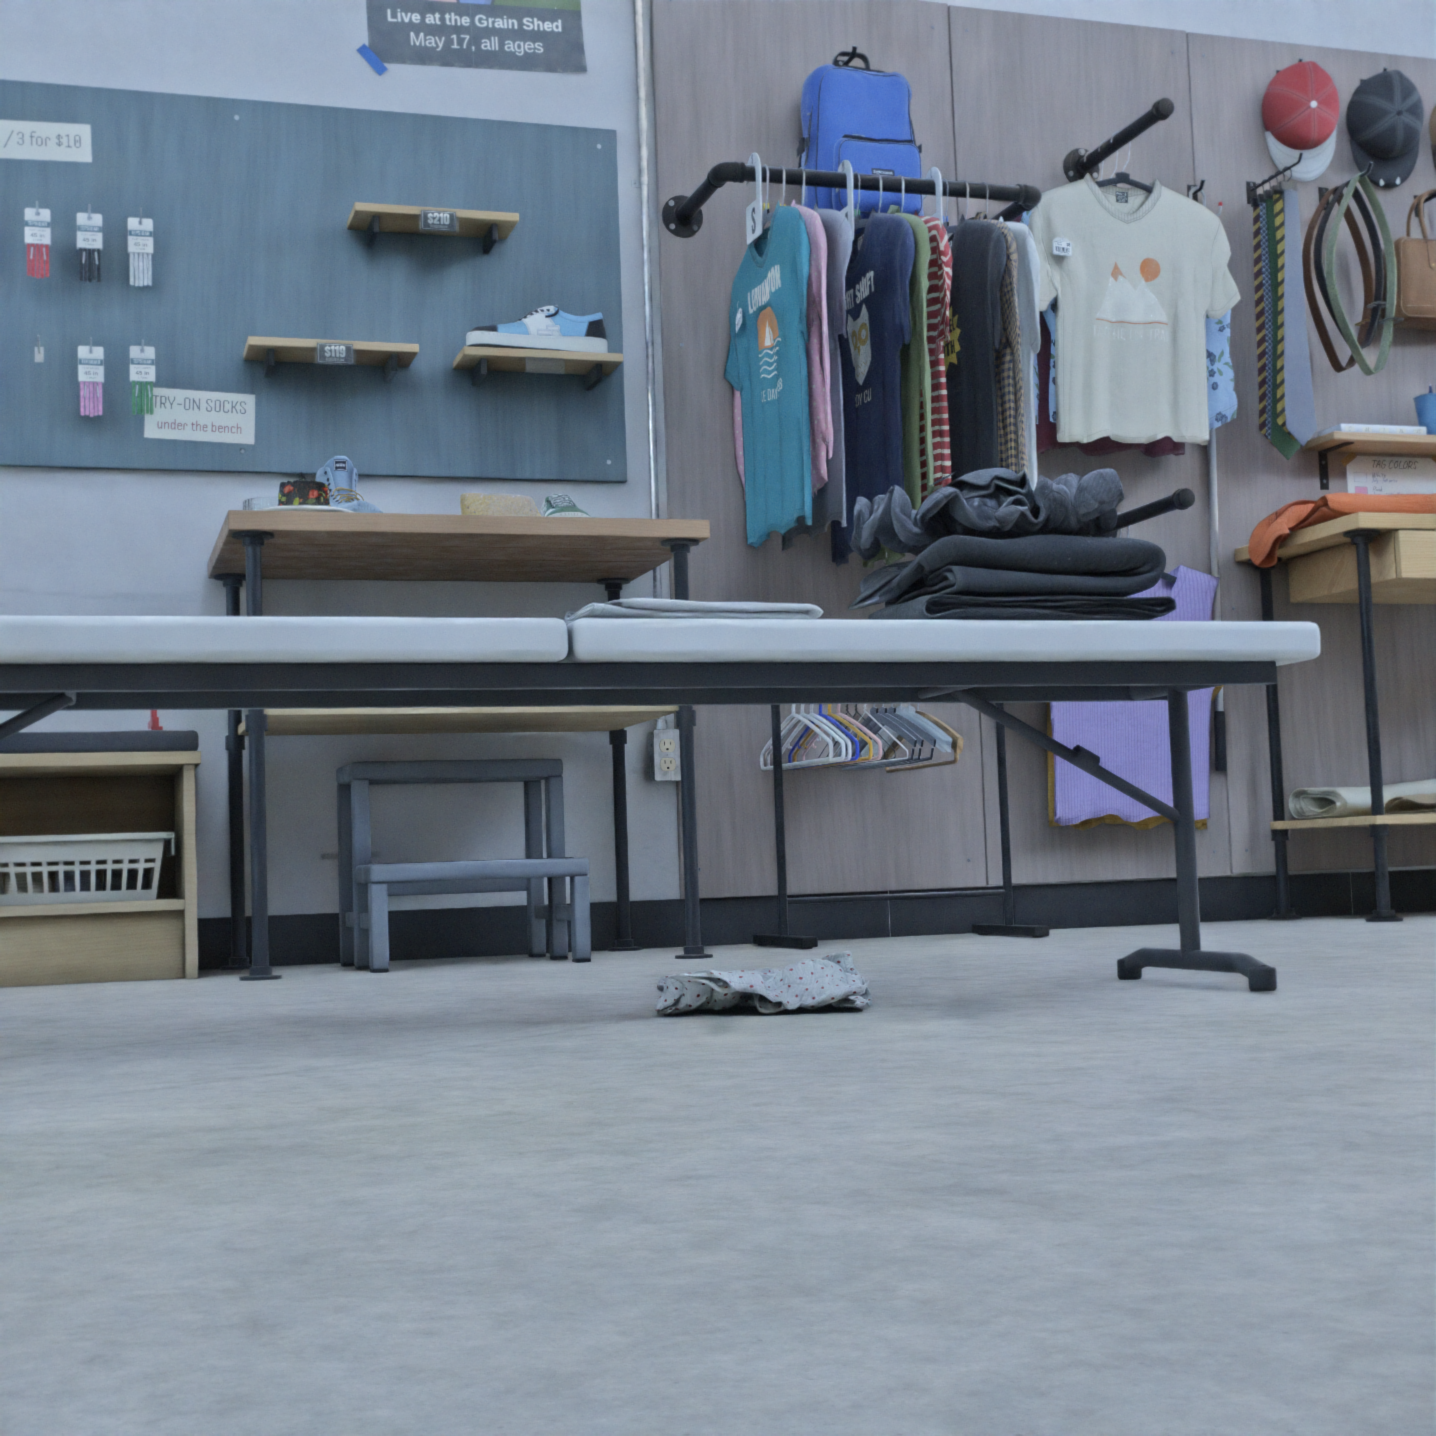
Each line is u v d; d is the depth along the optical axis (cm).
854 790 435.2
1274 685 461.7
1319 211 478.2
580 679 213.6
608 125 432.4
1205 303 449.9
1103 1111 128.2
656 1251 86.5
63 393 390.9
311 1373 67.1
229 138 404.9
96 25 400.8
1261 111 481.7
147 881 365.4
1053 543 232.8
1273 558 447.5
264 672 203.5
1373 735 425.6
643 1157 114.9
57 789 384.2
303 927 398.6
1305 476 477.0
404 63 419.5
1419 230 493.0
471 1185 106.7
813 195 430.2
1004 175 458.8
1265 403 470.7
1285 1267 78.6
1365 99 479.8
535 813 397.5
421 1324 73.9
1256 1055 159.5
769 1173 107.2
